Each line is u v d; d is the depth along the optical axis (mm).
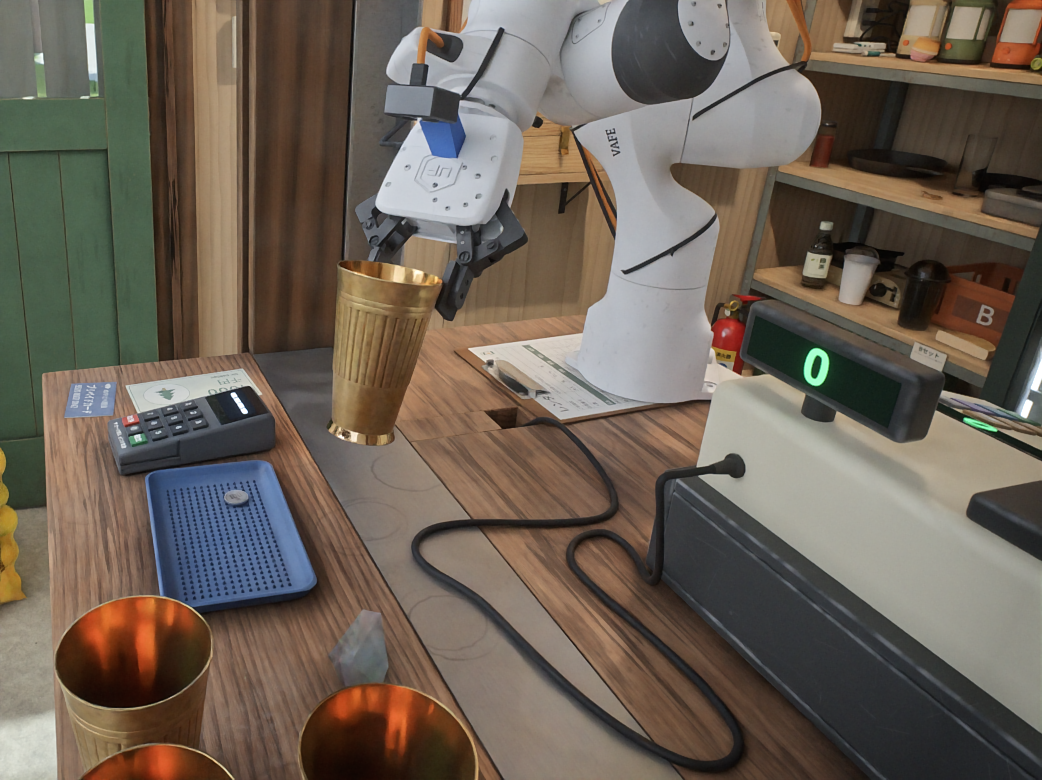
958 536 491
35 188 2019
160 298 2232
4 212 2020
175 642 490
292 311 1122
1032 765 442
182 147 2107
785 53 2582
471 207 658
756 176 2718
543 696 597
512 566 733
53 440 909
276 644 638
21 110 1939
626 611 674
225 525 767
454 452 908
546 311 2672
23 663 1797
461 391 1044
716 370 1088
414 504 813
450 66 688
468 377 1082
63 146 1991
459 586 696
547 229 2564
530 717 579
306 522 782
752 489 635
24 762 1571
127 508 796
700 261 974
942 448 570
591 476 870
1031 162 2386
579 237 2607
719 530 644
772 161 918
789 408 620
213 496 811
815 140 2735
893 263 2625
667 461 900
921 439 544
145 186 2072
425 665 621
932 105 2637
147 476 819
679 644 650
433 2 2213
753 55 897
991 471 544
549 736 565
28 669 1781
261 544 743
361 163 1122
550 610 682
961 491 521
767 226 2806
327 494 825
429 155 698
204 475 836
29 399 2206
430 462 888
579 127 977
